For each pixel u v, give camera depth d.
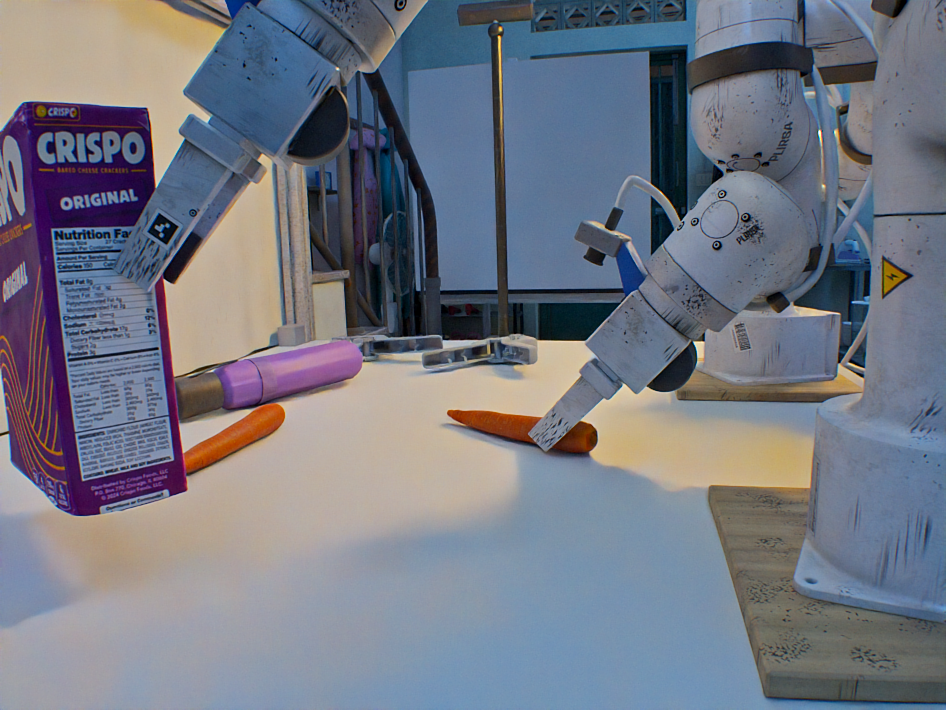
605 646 0.281
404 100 4.552
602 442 0.575
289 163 0.365
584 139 2.533
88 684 0.256
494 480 0.491
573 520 0.415
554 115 2.544
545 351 1.058
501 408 0.705
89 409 0.318
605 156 2.526
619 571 0.348
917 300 0.272
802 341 0.718
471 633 0.296
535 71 2.532
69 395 0.311
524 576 0.347
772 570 0.314
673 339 0.473
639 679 0.258
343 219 1.772
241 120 0.314
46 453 0.324
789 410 0.654
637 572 0.346
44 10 0.693
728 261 0.441
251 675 0.266
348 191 1.765
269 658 0.278
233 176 0.369
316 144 0.337
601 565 0.355
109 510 0.326
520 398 0.747
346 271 1.667
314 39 0.316
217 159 0.306
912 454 0.261
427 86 2.641
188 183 0.311
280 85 0.314
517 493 0.464
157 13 0.872
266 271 1.193
